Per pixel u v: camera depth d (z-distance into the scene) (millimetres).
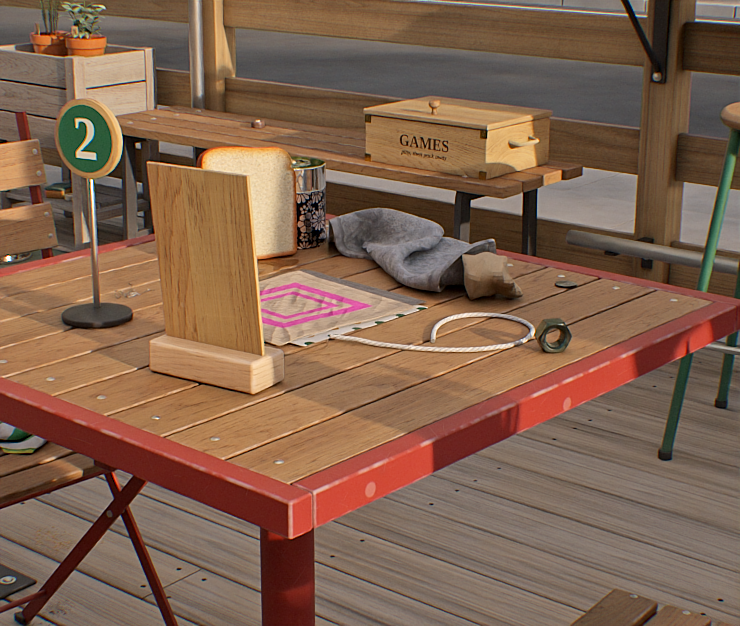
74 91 4531
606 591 2505
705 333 1507
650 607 1493
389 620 2407
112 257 1734
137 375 1333
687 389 3478
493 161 3575
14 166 2097
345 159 3809
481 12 3995
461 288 1612
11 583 2508
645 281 1638
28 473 1815
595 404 3378
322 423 1219
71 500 2858
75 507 2826
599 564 2603
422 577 2552
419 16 4130
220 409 1250
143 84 4744
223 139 4082
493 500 2864
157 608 2442
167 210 1290
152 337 1440
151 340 1332
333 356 1386
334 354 1392
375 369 1351
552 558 2624
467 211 3618
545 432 3211
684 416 3307
